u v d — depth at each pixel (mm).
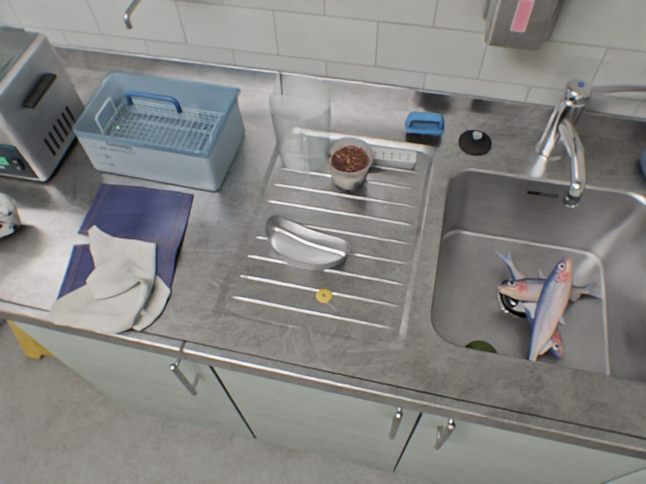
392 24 939
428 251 906
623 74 914
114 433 1637
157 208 974
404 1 897
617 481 1009
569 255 1110
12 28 954
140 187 1005
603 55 893
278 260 912
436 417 927
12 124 900
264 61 1077
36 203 997
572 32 872
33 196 1007
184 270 903
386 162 1008
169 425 1645
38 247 941
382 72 1032
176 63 1130
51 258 927
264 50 1053
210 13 1009
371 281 886
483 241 1137
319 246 920
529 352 971
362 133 1065
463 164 1010
